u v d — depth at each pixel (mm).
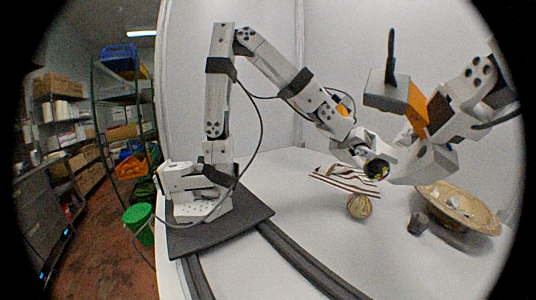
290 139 673
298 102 161
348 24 325
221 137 163
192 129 383
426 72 200
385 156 169
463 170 164
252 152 554
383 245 143
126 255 702
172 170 160
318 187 314
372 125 392
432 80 193
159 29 201
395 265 109
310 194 287
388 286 88
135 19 1190
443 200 179
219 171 168
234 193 244
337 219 210
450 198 160
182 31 256
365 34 299
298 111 199
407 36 198
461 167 169
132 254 735
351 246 155
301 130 661
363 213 185
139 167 967
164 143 318
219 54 117
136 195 1041
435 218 154
